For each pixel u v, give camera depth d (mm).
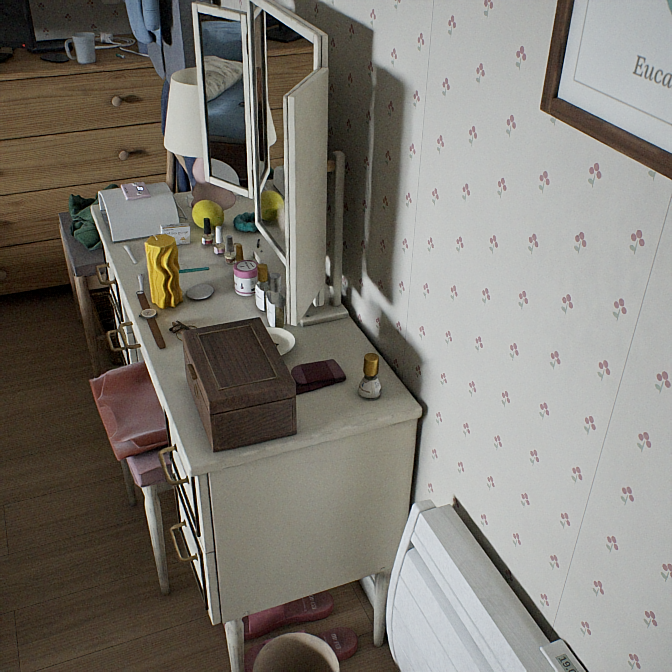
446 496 1490
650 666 1018
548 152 1001
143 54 2855
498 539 1332
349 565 1667
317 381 1527
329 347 1633
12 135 2770
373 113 1451
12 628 1937
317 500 1522
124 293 1795
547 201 1023
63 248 3057
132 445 1786
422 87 1264
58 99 2766
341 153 1547
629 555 1012
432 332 1406
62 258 3077
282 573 1597
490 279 1190
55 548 2143
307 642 1681
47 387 2719
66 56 2779
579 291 999
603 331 971
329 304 1740
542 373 1112
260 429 1369
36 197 2915
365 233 1597
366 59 1433
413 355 1500
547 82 949
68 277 3128
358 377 1550
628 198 886
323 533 1580
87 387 2722
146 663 1865
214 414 1320
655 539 959
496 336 1207
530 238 1074
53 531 2192
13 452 2450
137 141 2949
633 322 918
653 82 806
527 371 1147
